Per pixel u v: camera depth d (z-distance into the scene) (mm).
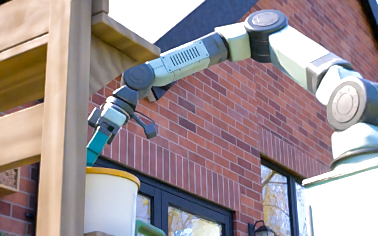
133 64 1204
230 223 5553
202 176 5314
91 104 4466
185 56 1712
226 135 5756
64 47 1060
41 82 1285
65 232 959
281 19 1729
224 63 6009
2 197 3706
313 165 7122
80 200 997
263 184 11370
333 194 1375
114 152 4535
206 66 1756
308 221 1398
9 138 1085
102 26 1114
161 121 5050
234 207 5589
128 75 1671
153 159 4860
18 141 1072
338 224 1350
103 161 4481
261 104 6502
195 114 5444
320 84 1559
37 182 3861
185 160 5178
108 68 1144
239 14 6258
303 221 11380
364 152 1386
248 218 5736
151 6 7070
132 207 1131
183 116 5300
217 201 5405
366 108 1418
